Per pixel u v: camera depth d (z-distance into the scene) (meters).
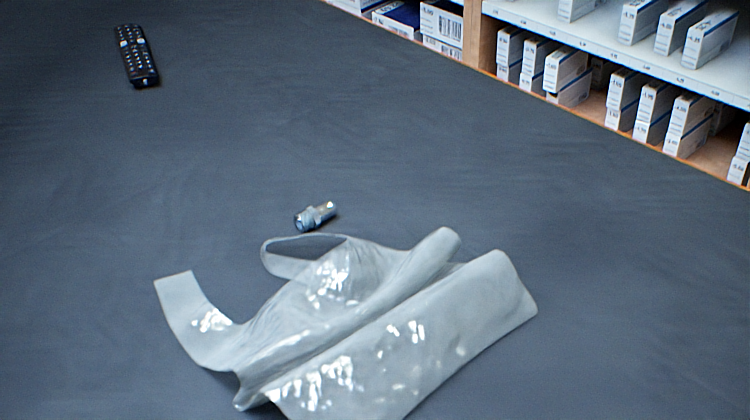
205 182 1.056
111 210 1.017
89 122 1.148
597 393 0.824
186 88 1.210
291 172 1.071
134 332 0.878
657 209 1.023
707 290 0.925
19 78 1.227
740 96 1.198
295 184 1.054
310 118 1.157
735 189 1.051
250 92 1.203
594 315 0.898
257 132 1.133
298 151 1.103
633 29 1.275
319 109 1.173
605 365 0.849
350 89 1.210
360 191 1.045
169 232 0.989
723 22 1.232
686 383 0.833
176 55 1.275
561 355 0.858
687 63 1.245
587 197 1.039
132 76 1.192
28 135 1.126
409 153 1.101
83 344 0.866
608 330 0.883
